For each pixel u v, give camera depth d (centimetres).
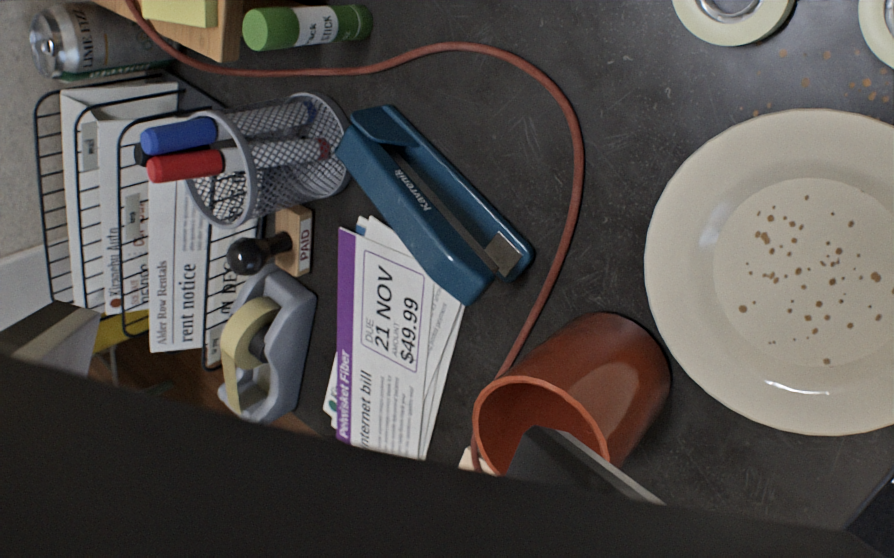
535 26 35.7
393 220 39.8
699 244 33.0
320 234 53.1
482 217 41.6
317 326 57.5
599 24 33.5
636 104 33.8
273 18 36.2
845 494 33.2
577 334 36.2
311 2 45.3
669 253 33.8
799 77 28.3
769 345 33.0
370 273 49.6
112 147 53.5
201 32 39.6
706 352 34.4
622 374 33.8
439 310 46.8
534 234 40.6
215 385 234.2
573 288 40.1
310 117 47.8
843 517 33.6
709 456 37.9
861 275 29.0
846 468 32.7
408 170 41.7
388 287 48.9
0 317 62.3
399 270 47.6
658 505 5.2
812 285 30.6
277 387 59.1
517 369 33.5
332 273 53.8
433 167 42.6
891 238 27.6
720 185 31.0
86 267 62.1
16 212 59.8
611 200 36.6
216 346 60.6
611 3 32.7
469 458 48.2
